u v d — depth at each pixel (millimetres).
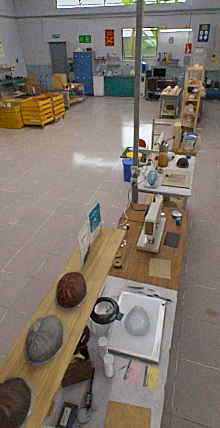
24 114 8131
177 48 10877
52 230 3771
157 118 8863
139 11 2055
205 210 4145
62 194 4638
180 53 10937
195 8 10036
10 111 7746
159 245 2274
